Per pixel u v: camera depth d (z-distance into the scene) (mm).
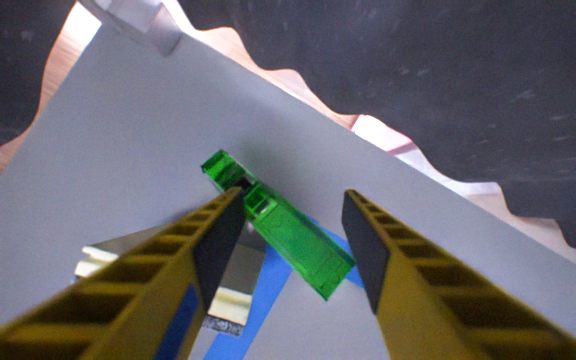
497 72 114
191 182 216
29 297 203
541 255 236
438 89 145
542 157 138
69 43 910
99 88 213
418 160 311
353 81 163
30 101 202
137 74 215
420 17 100
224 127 219
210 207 77
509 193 228
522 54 100
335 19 128
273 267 218
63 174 208
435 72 135
